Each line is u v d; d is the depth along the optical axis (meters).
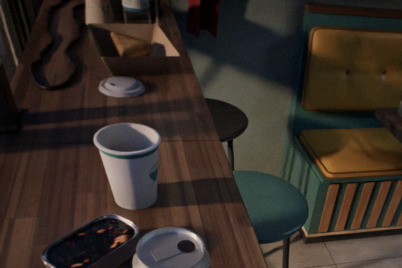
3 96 0.636
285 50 1.778
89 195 0.568
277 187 1.167
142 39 1.004
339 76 1.795
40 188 0.566
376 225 2.016
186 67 0.950
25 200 0.544
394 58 1.824
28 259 0.471
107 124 0.715
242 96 1.868
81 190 0.574
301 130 1.925
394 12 1.748
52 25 1.040
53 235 0.504
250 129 1.993
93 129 0.697
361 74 1.822
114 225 0.494
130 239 0.475
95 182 0.591
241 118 1.449
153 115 0.761
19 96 0.748
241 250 0.527
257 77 1.827
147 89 0.838
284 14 1.677
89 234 0.478
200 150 0.692
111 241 0.474
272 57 1.784
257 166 2.152
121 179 0.519
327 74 1.774
